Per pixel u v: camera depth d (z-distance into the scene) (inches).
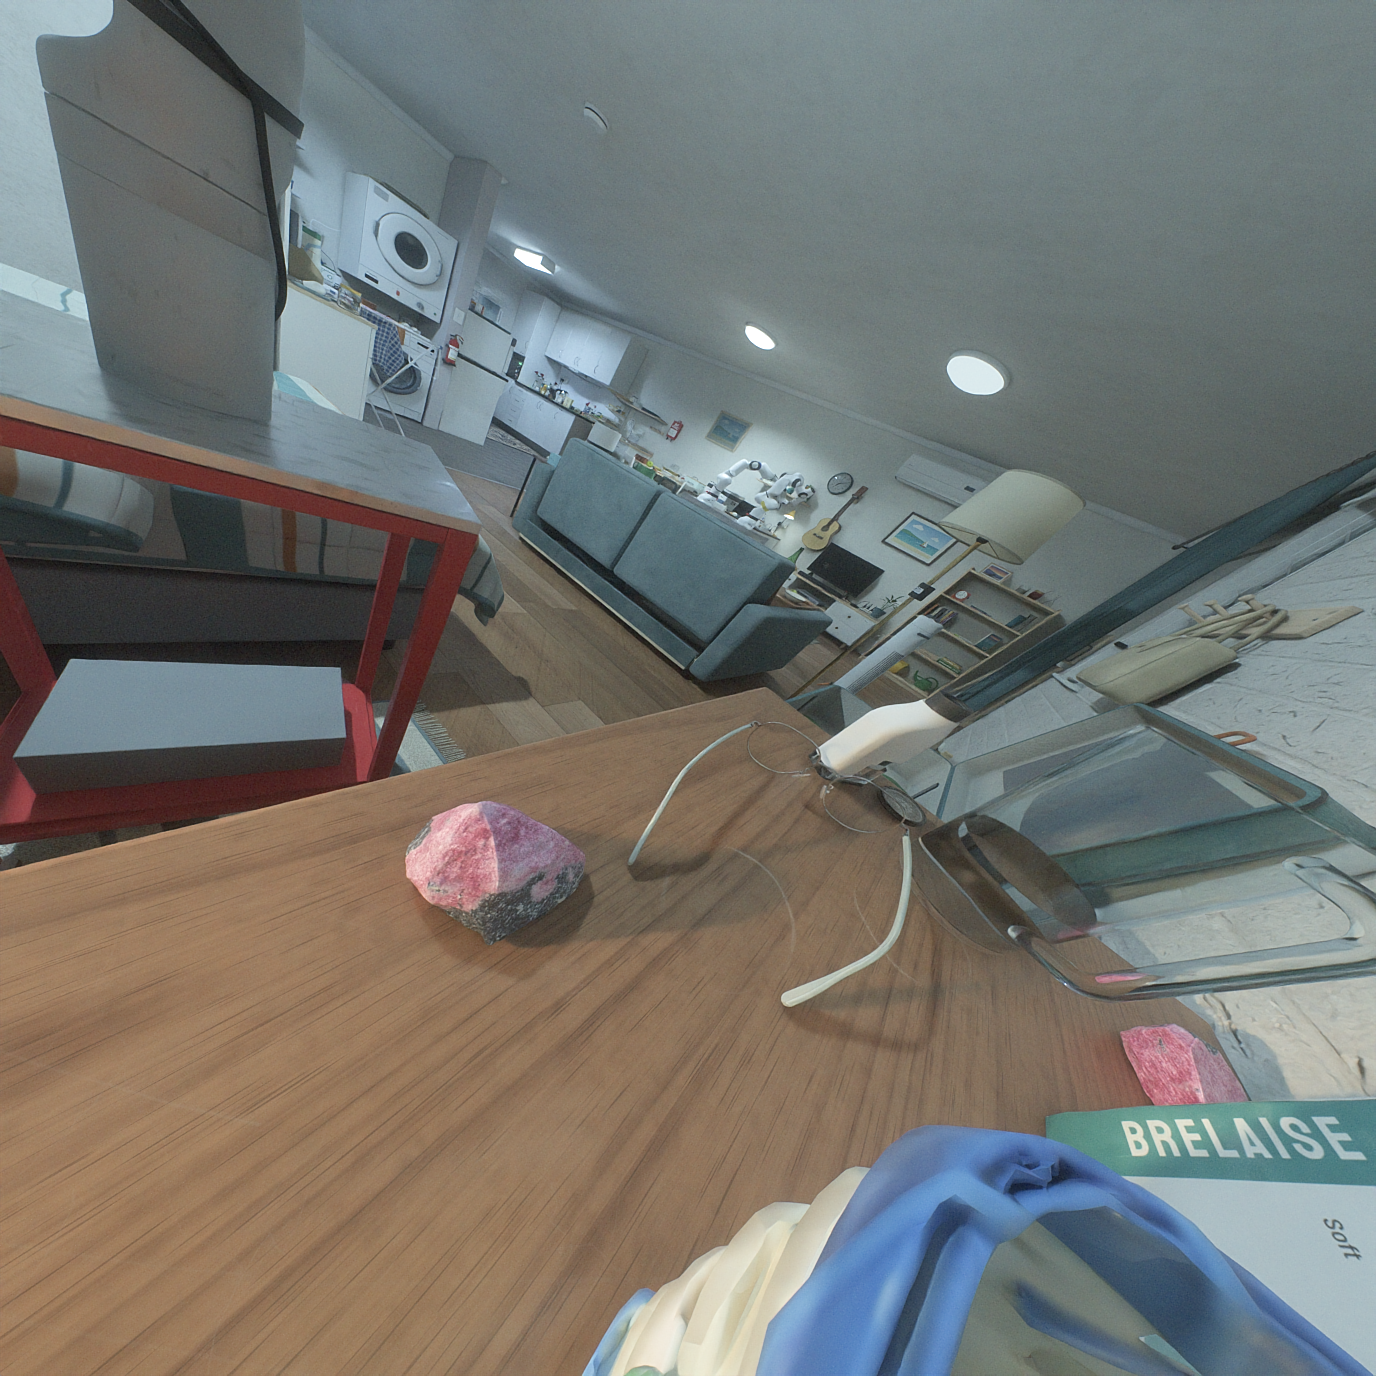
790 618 73.58
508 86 84.66
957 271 70.24
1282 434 67.66
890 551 167.40
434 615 18.26
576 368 231.85
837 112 55.05
